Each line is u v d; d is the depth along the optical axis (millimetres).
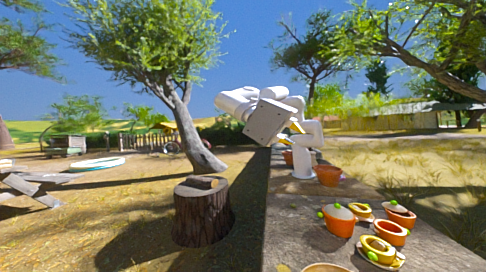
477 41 2210
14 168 1319
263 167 2871
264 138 337
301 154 763
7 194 1378
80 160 4689
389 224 353
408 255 296
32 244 1083
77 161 4537
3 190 2154
